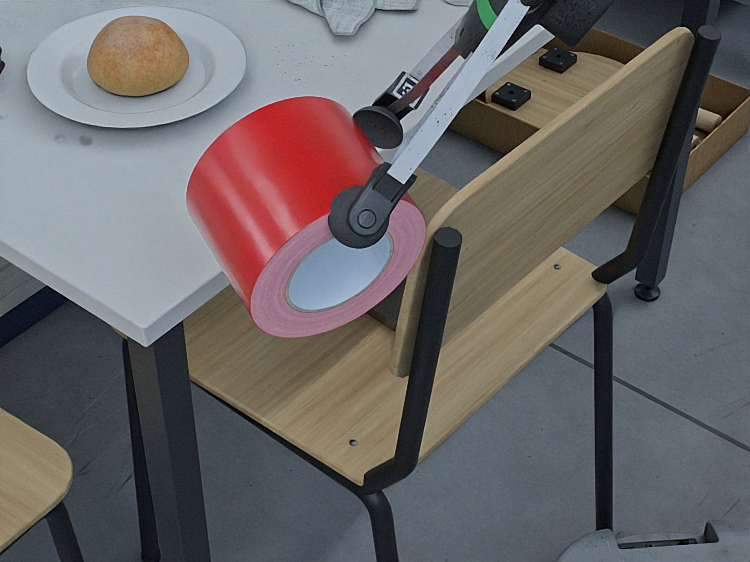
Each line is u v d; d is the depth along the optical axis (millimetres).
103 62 1246
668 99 1326
